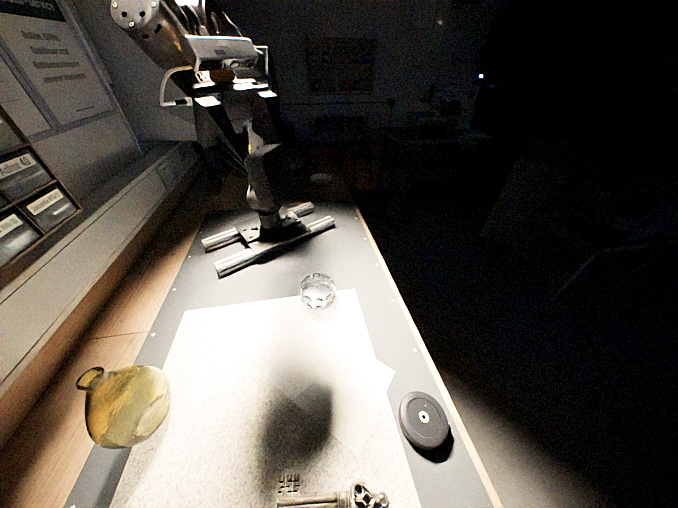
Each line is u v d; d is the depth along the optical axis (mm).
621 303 1662
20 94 448
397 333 507
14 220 299
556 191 1750
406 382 431
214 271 650
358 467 341
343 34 2036
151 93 708
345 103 2357
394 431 374
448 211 2638
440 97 2155
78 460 349
